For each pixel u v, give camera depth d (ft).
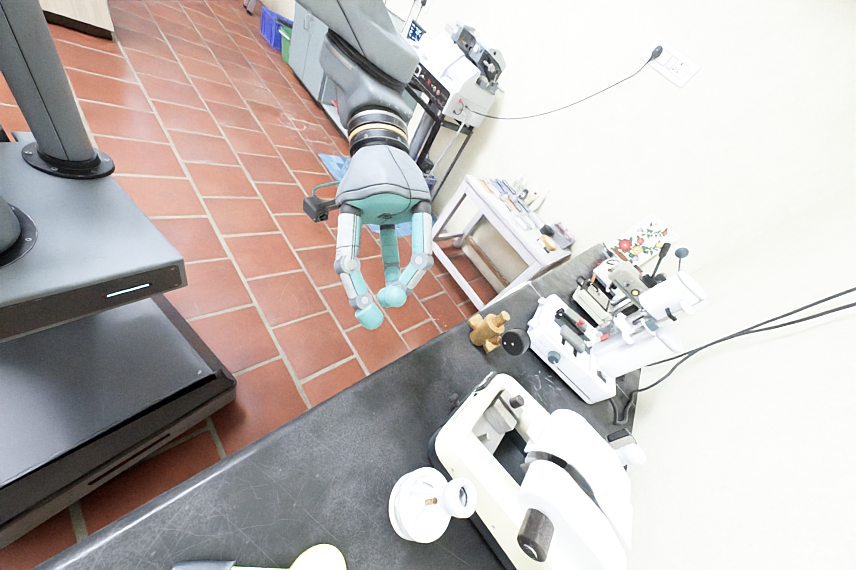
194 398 2.261
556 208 5.746
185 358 2.285
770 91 3.651
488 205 4.907
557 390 1.834
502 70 5.202
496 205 4.905
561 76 5.104
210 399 2.401
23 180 1.258
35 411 1.730
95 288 1.208
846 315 1.651
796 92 3.524
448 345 1.548
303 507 0.827
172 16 6.819
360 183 0.731
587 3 4.609
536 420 1.030
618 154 4.854
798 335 1.766
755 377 1.695
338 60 0.783
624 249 5.059
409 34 6.394
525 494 0.860
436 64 4.850
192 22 7.167
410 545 0.911
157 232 1.435
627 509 0.929
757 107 3.752
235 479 0.787
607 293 3.679
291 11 9.801
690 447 1.557
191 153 4.609
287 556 0.751
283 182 5.377
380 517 0.913
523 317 2.161
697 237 4.468
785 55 3.507
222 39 7.458
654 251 4.813
